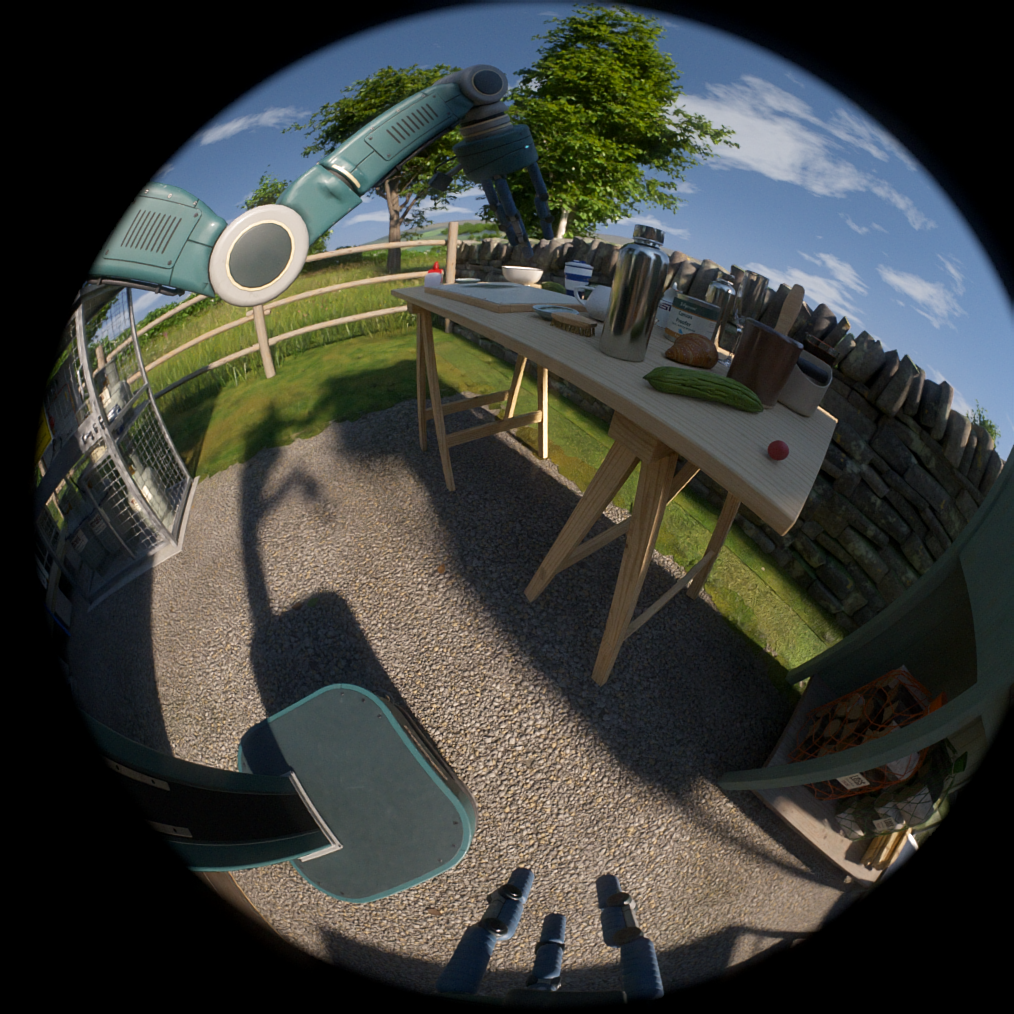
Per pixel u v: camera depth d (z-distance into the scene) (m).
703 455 0.265
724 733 0.672
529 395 1.995
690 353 0.448
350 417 1.602
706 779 0.570
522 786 0.563
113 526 0.457
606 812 0.518
